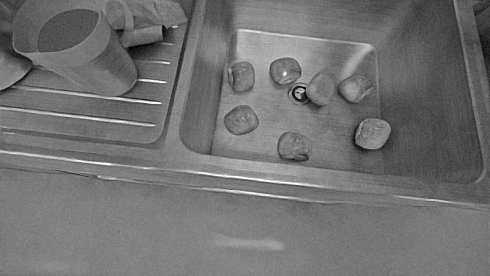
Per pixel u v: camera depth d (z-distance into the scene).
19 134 0.387
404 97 0.637
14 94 0.414
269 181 0.381
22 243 1.111
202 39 0.482
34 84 0.421
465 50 0.475
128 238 1.136
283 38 0.808
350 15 0.714
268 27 0.791
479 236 1.208
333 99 0.748
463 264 1.166
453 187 0.392
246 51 0.786
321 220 1.198
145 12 0.442
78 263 1.097
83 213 1.160
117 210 1.171
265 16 0.750
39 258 1.096
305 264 1.136
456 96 0.480
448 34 0.519
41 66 0.428
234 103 0.729
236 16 0.756
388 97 0.708
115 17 0.435
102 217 1.159
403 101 0.639
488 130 0.425
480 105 0.439
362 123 0.689
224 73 0.758
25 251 1.102
